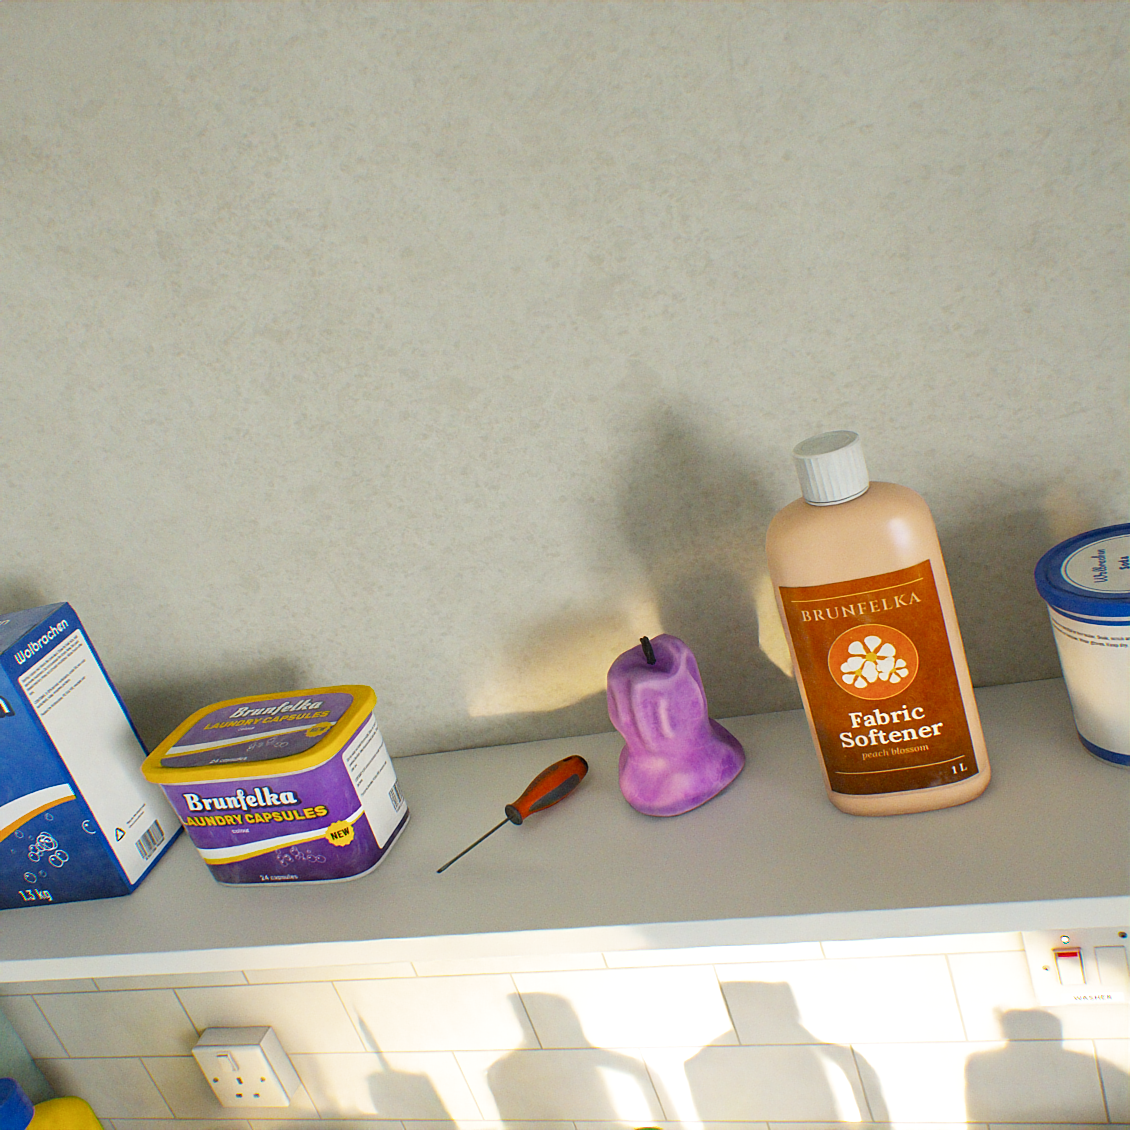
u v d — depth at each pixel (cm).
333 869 91.7
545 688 100.4
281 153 85.3
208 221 89.1
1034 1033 102.2
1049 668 87.8
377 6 79.0
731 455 86.7
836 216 77.5
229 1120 138.6
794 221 78.3
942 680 74.2
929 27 71.3
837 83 73.9
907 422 82.3
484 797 97.2
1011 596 86.1
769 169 77.2
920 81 72.7
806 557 72.3
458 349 88.6
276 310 91.0
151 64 84.8
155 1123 142.9
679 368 84.8
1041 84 71.1
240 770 88.7
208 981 128.1
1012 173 73.7
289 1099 129.6
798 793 84.8
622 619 95.4
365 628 102.5
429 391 90.7
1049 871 70.4
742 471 87.1
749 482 87.3
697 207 79.5
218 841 94.1
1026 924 69.5
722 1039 112.1
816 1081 111.4
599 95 77.9
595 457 89.6
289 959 87.8
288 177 86.0
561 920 80.2
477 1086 124.4
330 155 84.4
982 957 100.0
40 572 109.3
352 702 93.2
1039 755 80.4
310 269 88.7
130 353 96.1
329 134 83.7
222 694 110.2
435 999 120.0
